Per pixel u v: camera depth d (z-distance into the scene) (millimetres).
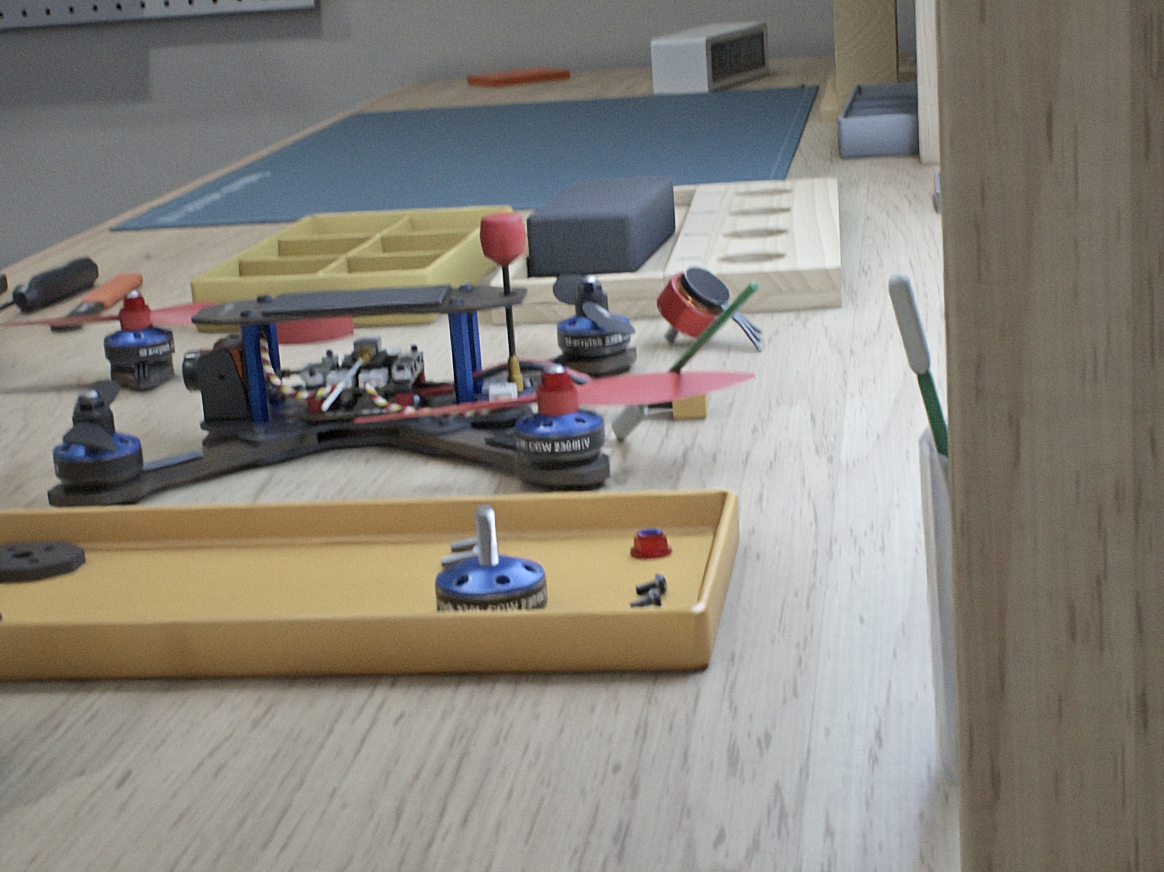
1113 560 329
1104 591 330
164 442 755
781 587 554
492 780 448
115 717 500
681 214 1120
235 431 728
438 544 600
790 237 967
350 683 510
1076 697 335
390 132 1666
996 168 315
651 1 2093
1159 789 337
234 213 1291
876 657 501
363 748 470
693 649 498
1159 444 323
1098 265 317
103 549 618
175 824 439
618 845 414
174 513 614
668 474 667
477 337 745
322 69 2159
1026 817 342
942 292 911
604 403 657
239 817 440
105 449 645
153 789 457
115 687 519
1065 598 331
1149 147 311
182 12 2142
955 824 412
